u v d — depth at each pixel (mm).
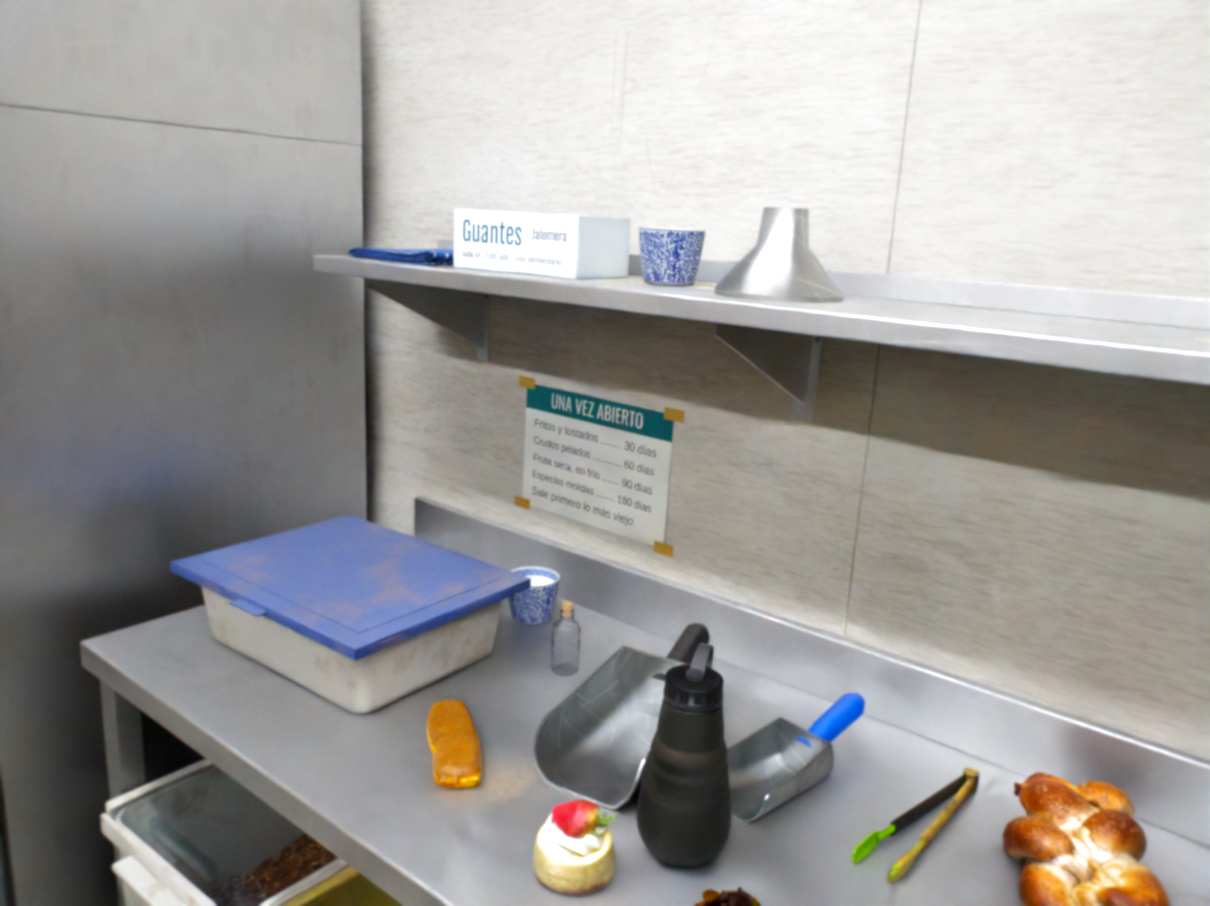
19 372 1294
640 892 886
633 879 903
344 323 1690
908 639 1200
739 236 1263
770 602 1323
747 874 918
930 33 1068
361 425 1762
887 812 1028
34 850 1435
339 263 1400
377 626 1154
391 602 1223
